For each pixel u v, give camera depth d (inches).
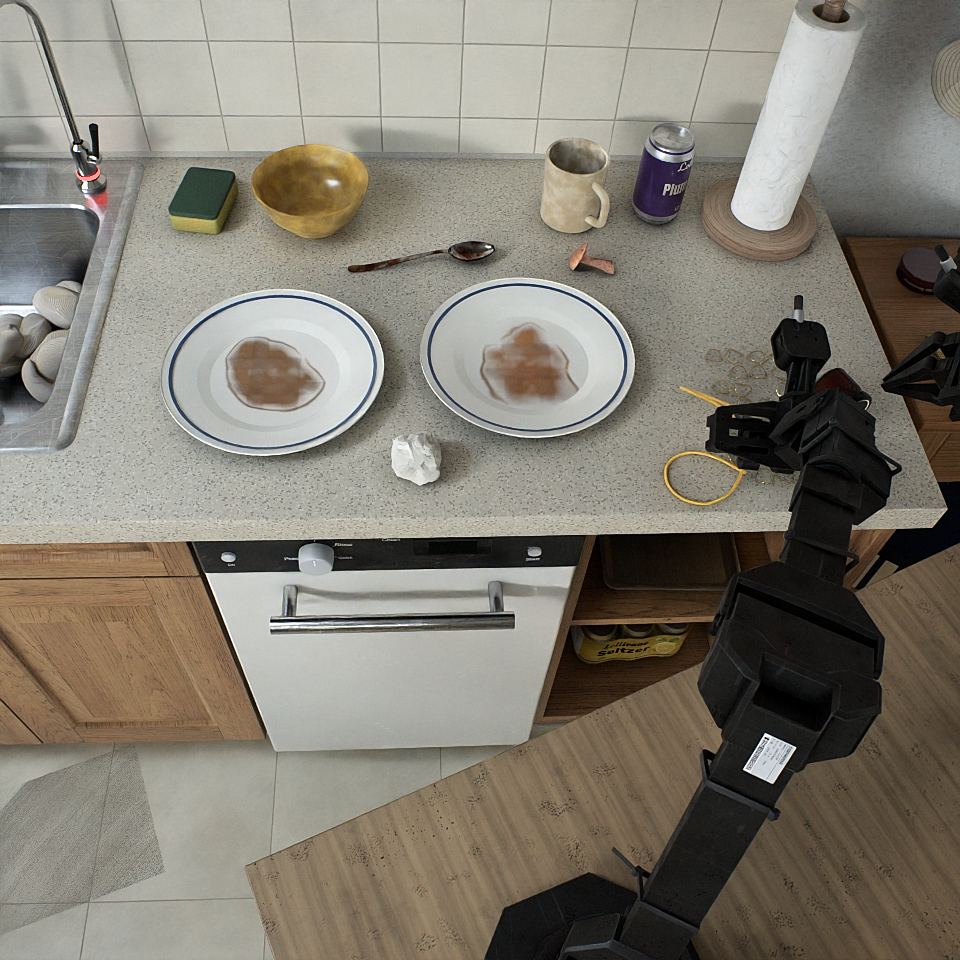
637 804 34.75
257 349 42.39
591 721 36.57
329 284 45.38
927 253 55.18
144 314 43.63
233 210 48.25
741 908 32.75
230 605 45.55
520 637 50.16
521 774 35.21
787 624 22.27
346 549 41.44
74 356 41.79
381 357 41.67
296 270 45.84
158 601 45.77
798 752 20.44
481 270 46.48
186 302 44.21
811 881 33.39
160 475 38.38
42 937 59.78
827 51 39.96
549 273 46.60
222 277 45.31
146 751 67.35
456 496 38.50
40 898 61.15
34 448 38.68
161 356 42.16
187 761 67.10
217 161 50.57
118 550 42.27
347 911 32.09
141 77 46.86
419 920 32.04
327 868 32.89
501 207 49.41
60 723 58.41
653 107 49.88
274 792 66.15
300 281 45.40
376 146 51.05
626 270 47.02
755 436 36.21
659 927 24.37
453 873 33.01
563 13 45.31
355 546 41.27
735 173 52.23
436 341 42.60
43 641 48.91
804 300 46.43
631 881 33.13
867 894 33.20
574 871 33.24
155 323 43.33
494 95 48.84
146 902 61.42
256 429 39.51
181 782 66.19
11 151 49.90
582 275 46.64
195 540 38.36
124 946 59.78
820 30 39.37
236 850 63.70
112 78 46.80
